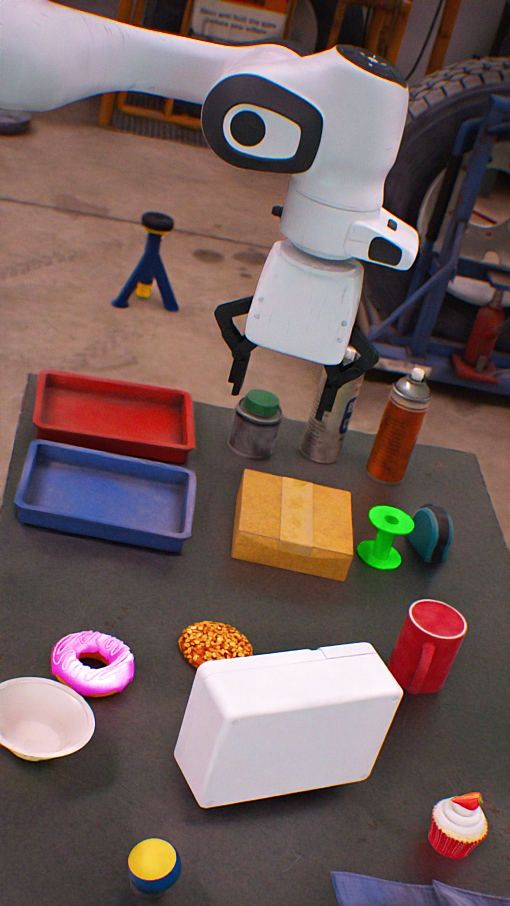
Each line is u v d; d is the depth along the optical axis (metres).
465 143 3.917
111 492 1.928
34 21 1.108
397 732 1.636
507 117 3.864
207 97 1.116
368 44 6.213
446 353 4.356
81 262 4.629
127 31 1.184
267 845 1.439
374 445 2.106
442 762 1.608
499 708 1.716
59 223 4.878
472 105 3.901
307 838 1.460
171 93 1.223
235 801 1.448
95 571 1.774
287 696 1.389
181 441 2.084
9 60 1.112
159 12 5.778
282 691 1.394
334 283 1.196
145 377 4.034
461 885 1.447
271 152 1.108
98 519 1.812
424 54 6.438
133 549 1.833
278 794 1.472
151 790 1.471
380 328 4.149
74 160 5.467
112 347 4.150
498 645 1.829
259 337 1.247
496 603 1.912
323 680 1.423
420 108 3.937
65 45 1.125
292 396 4.134
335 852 1.451
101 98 6.262
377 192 1.144
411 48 6.420
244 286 4.748
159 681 1.622
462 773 1.599
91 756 1.494
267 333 1.241
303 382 4.228
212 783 1.410
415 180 4.059
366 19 5.749
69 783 1.453
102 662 1.628
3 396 3.770
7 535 1.798
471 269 4.168
